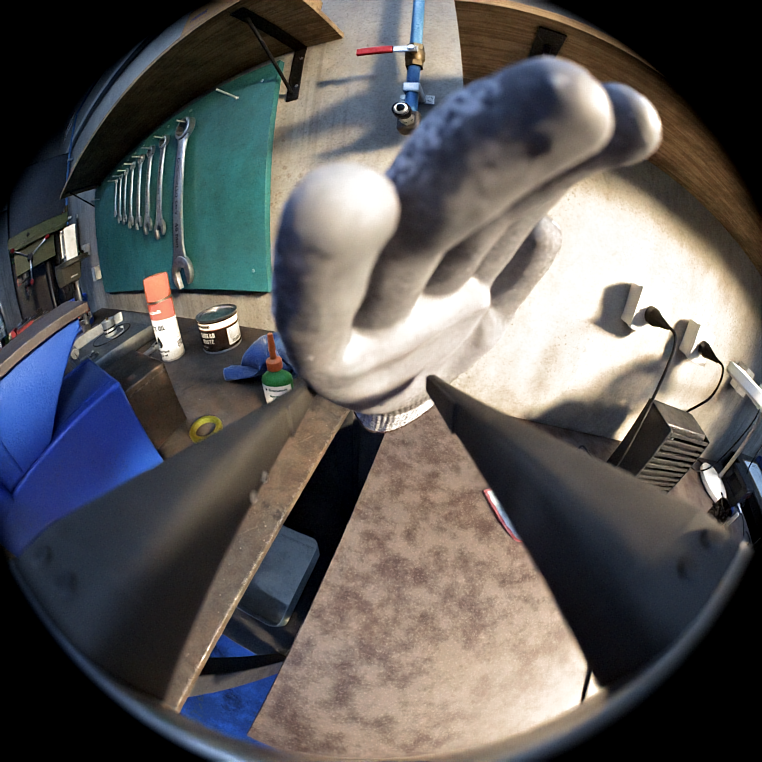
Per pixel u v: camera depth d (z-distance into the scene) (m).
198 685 0.098
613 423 0.480
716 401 0.294
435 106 0.265
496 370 0.518
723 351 0.235
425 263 0.050
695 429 0.230
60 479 0.084
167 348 0.460
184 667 0.079
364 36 0.170
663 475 0.290
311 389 0.111
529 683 0.121
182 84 0.176
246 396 0.409
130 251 0.574
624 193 0.231
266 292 0.573
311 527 0.852
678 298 0.271
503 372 0.515
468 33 0.077
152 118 0.253
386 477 0.411
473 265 0.067
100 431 0.135
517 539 0.309
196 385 0.420
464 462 0.443
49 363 0.079
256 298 0.590
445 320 0.086
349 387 0.097
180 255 0.487
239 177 0.384
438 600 0.248
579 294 0.377
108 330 0.560
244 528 0.230
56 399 0.088
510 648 0.175
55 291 0.631
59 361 0.089
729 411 0.269
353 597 0.249
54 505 0.070
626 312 0.333
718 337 0.234
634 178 0.201
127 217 0.494
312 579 0.686
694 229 0.170
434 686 0.145
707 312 0.234
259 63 0.215
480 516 0.353
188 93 0.228
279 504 0.263
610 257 0.314
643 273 0.294
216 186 0.402
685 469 0.246
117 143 0.259
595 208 0.278
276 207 0.449
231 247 0.484
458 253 0.061
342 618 0.224
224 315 0.488
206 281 0.555
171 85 0.157
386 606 0.241
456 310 0.087
